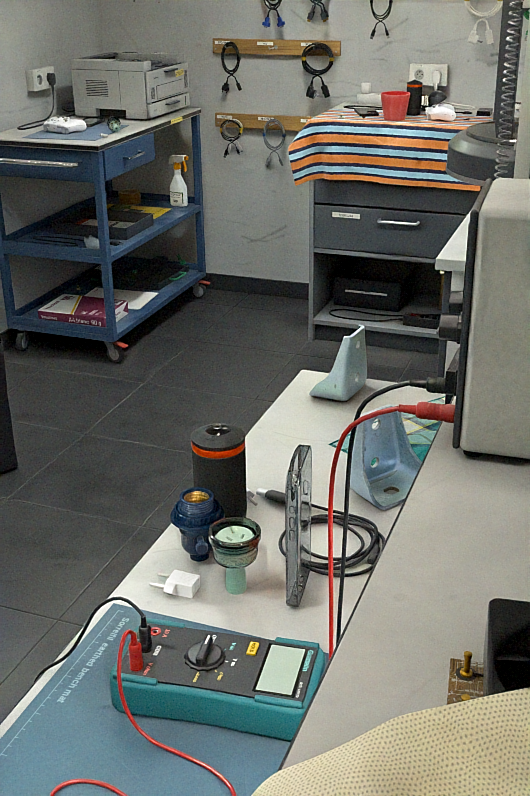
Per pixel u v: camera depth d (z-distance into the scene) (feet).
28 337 13.078
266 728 2.623
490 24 12.347
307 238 14.404
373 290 13.263
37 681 2.868
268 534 3.567
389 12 12.550
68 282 14.106
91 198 14.386
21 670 7.275
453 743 1.132
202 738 2.644
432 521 1.697
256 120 13.874
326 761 1.156
